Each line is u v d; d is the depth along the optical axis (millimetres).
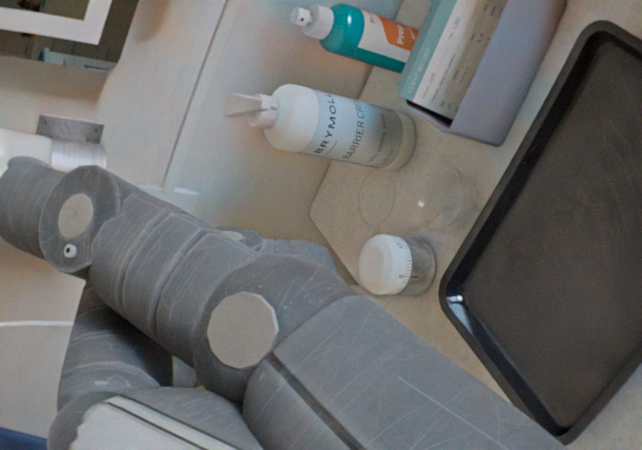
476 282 597
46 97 639
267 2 691
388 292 634
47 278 770
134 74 672
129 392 102
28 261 743
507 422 85
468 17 551
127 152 724
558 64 537
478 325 580
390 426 82
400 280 626
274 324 98
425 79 579
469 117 549
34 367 842
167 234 115
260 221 870
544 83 550
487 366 544
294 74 761
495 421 84
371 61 654
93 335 125
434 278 651
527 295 543
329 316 98
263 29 709
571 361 493
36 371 847
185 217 119
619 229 468
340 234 800
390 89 744
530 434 85
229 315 101
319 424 85
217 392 103
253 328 99
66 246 121
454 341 616
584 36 484
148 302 112
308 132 623
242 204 840
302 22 607
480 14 548
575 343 492
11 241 141
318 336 95
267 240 190
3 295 752
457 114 541
